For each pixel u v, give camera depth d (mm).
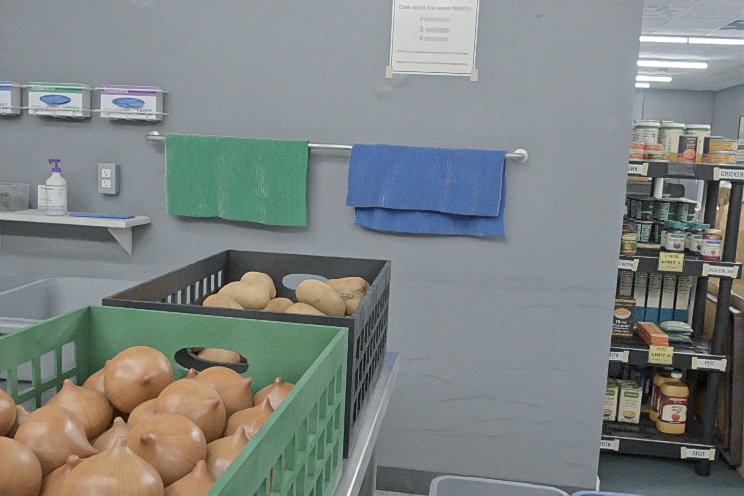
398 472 2670
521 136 2454
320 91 2532
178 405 652
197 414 654
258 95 2565
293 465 595
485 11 2418
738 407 2926
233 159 2505
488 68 2441
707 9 7029
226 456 607
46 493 544
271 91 2557
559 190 2460
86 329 854
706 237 2846
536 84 2425
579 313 2504
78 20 2624
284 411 550
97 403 725
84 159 2691
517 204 2486
